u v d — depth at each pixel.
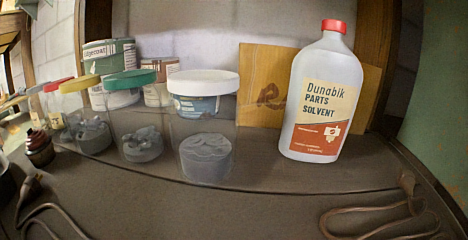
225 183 0.191
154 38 0.489
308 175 0.208
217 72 0.176
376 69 0.251
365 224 0.128
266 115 0.314
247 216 0.150
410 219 0.114
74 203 0.120
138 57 0.522
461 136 0.114
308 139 0.211
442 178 0.147
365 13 0.323
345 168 0.219
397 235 0.102
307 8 0.407
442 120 0.165
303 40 0.456
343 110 0.185
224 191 0.179
